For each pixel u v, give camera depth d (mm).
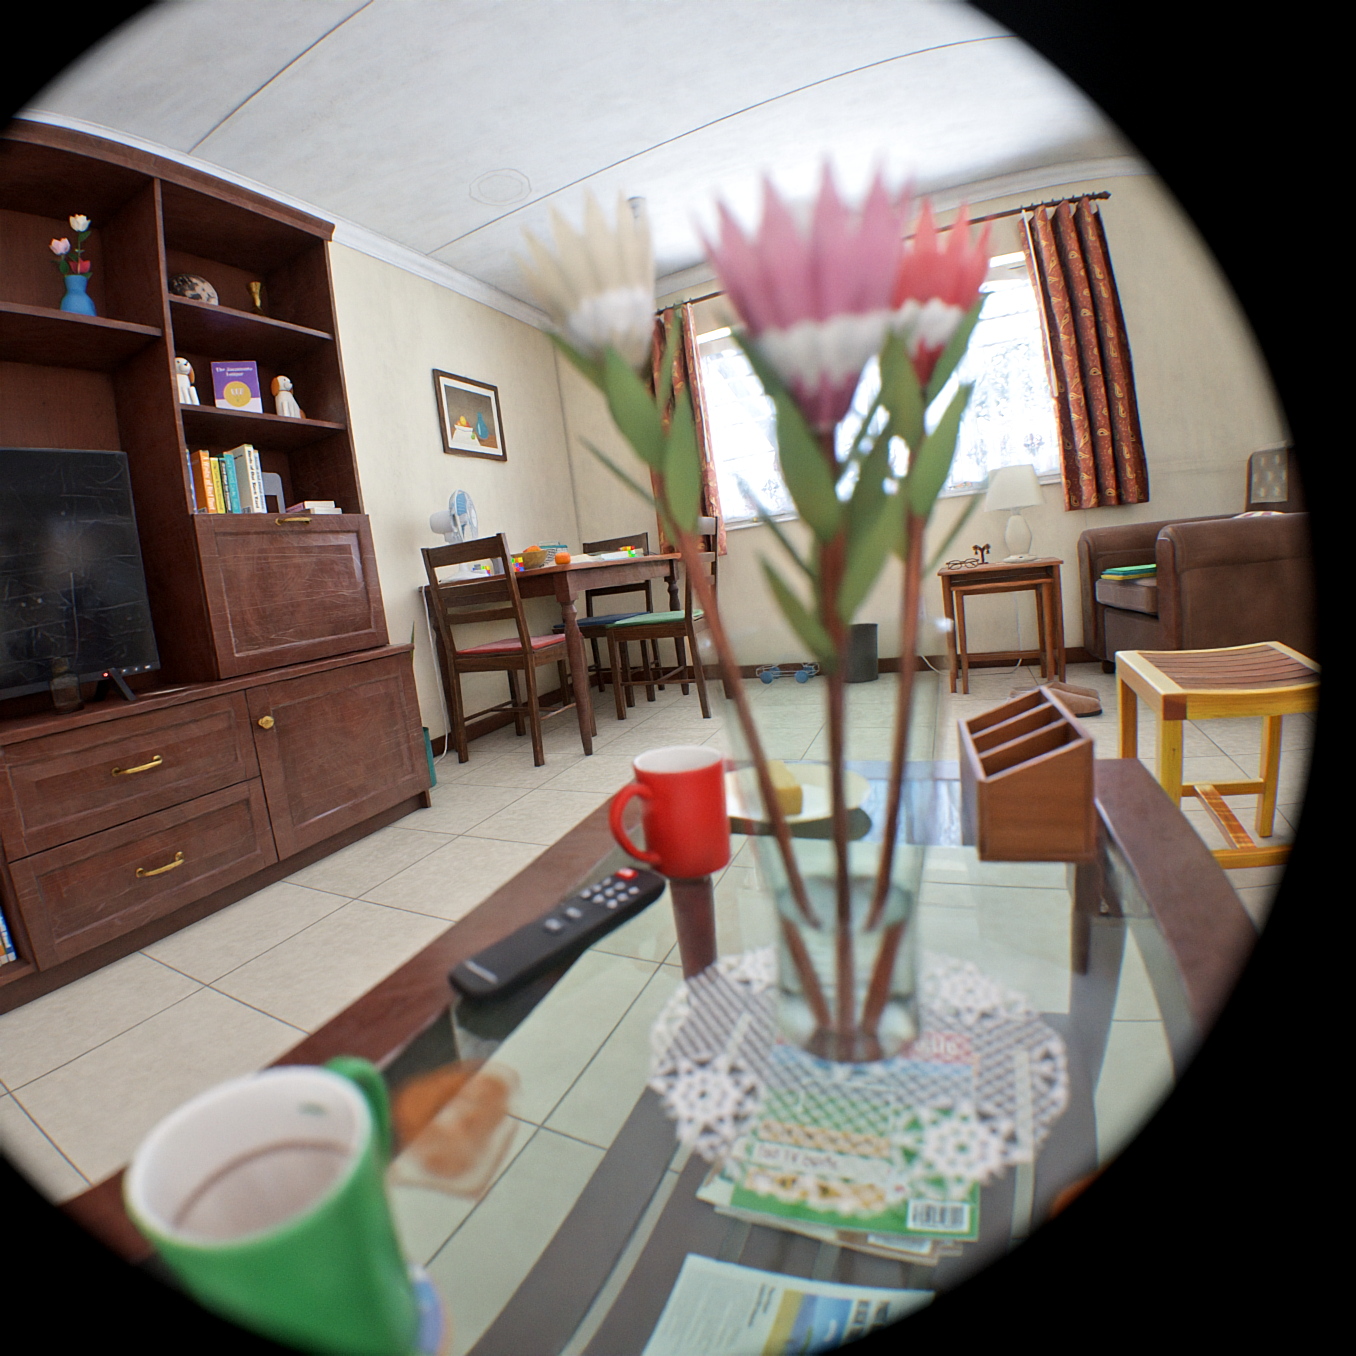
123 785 1361
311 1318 156
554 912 487
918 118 2225
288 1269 154
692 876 544
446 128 2089
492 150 2251
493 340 3494
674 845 544
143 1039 1053
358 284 2685
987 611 3053
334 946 1342
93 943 1266
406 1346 180
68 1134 805
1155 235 2391
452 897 1509
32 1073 946
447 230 2773
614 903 484
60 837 1237
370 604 2123
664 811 543
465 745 2722
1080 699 2099
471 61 1785
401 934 1363
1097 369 2489
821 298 205
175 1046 1031
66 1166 736
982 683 2787
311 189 2304
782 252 200
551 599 3812
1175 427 2517
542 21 1656
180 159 1943
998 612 3028
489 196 2554
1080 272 2453
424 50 1709
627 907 482
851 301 206
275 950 1347
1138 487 2597
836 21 1703
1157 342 2492
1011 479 2547
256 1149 219
